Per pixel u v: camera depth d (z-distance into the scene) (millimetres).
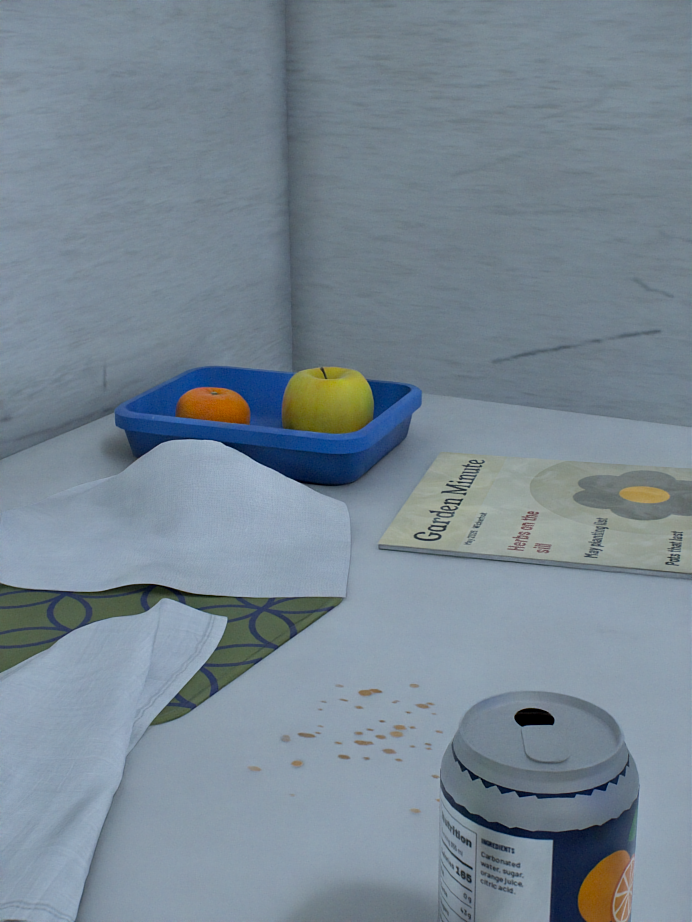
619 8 1305
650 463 1103
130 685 712
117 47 1225
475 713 471
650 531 948
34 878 563
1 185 1117
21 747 680
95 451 1146
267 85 1457
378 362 1534
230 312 1454
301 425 1094
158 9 1271
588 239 1382
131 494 977
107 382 1280
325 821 621
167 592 863
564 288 1408
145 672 732
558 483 1045
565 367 1432
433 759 672
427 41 1402
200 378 1226
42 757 669
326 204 1509
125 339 1295
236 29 1390
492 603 847
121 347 1292
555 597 855
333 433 1089
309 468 1052
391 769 663
